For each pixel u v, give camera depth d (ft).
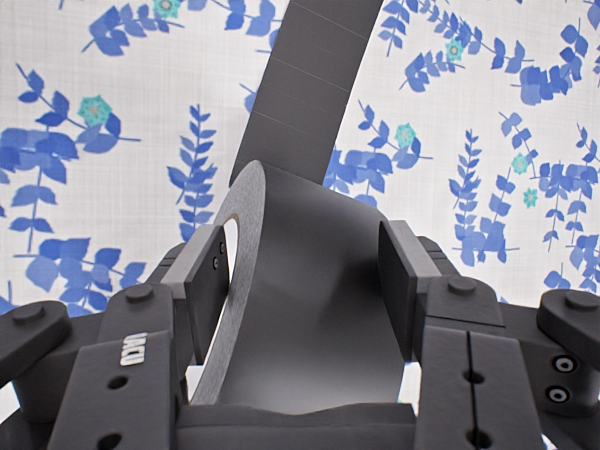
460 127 0.853
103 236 0.661
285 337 0.337
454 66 0.838
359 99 0.779
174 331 0.234
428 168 0.837
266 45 0.718
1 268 0.621
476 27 0.847
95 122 0.645
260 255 0.349
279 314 0.339
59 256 0.644
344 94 0.752
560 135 0.937
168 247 0.693
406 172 0.822
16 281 0.628
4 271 0.622
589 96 0.955
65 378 0.241
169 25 0.668
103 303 0.668
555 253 0.959
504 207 0.903
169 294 0.260
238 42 0.703
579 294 0.231
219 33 0.693
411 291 0.280
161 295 0.259
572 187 0.960
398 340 0.319
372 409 0.174
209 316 0.329
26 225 0.627
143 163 0.671
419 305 0.273
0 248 0.619
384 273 0.372
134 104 0.661
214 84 0.696
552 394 0.231
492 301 0.237
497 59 0.869
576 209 0.969
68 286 0.651
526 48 0.890
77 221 0.648
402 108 0.809
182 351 0.275
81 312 0.659
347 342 0.357
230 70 0.703
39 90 0.619
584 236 0.983
